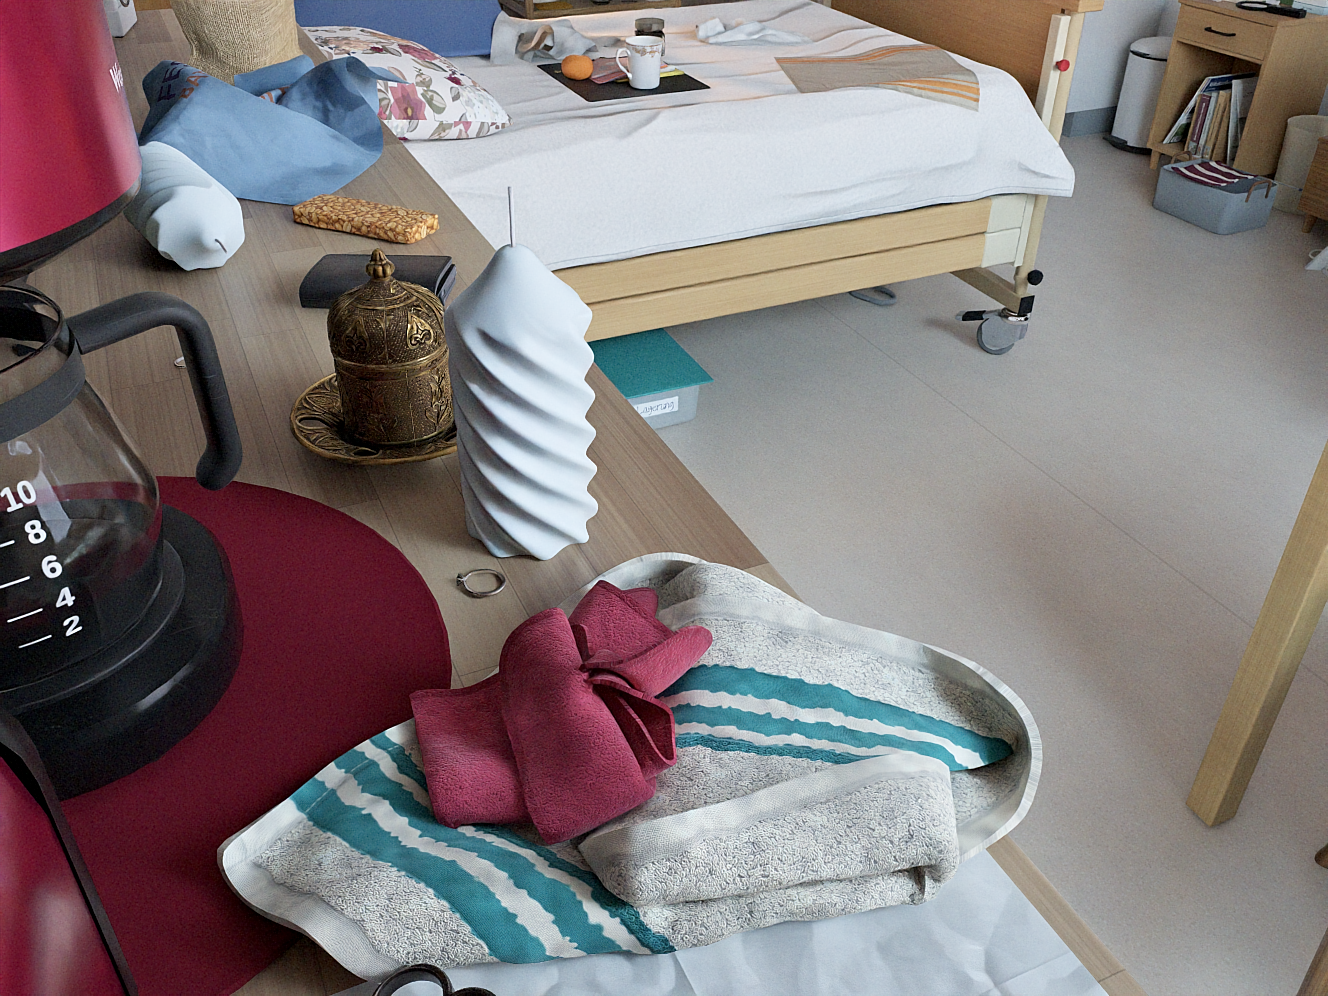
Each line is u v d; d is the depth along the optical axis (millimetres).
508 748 450
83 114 358
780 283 2488
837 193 2391
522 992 385
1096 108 4478
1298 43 3667
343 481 641
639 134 2186
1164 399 2761
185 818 442
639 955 397
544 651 453
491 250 921
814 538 2279
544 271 527
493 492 568
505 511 570
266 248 920
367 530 599
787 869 393
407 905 382
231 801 448
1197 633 2051
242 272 880
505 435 545
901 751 440
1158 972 1493
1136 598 2132
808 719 453
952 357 2934
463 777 429
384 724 483
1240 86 3844
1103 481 2460
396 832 421
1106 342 3013
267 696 497
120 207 384
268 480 642
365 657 519
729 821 399
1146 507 2380
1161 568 2208
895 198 2459
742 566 580
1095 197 3934
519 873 397
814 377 2838
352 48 2042
